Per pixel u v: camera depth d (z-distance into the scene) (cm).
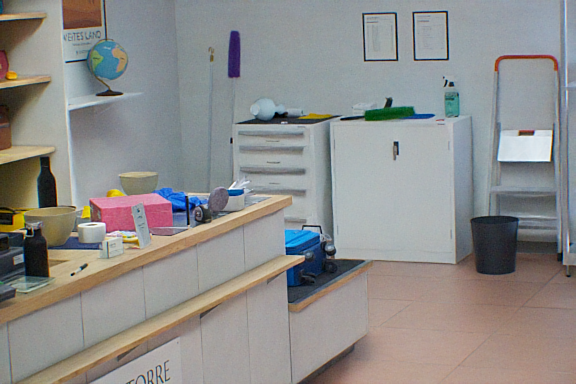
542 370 634.5
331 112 938.0
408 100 916.0
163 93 958.2
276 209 569.2
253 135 900.3
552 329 706.3
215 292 517.0
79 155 861.2
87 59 854.9
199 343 516.6
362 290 674.3
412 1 904.3
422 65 908.5
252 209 551.4
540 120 884.5
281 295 585.0
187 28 969.1
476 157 904.4
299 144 889.1
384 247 891.8
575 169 880.8
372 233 893.4
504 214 903.2
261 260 565.6
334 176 897.3
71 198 745.6
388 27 912.8
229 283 531.5
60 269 448.1
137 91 925.3
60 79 736.6
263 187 903.4
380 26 914.8
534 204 894.5
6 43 746.0
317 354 623.3
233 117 951.7
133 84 920.2
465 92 900.4
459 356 663.6
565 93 803.2
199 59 969.4
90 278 438.2
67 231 484.5
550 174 887.5
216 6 958.1
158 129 952.9
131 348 449.0
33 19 737.2
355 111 897.5
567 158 810.2
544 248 895.3
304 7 933.5
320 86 938.1
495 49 888.4
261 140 898.7
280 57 945.9
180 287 501.8
